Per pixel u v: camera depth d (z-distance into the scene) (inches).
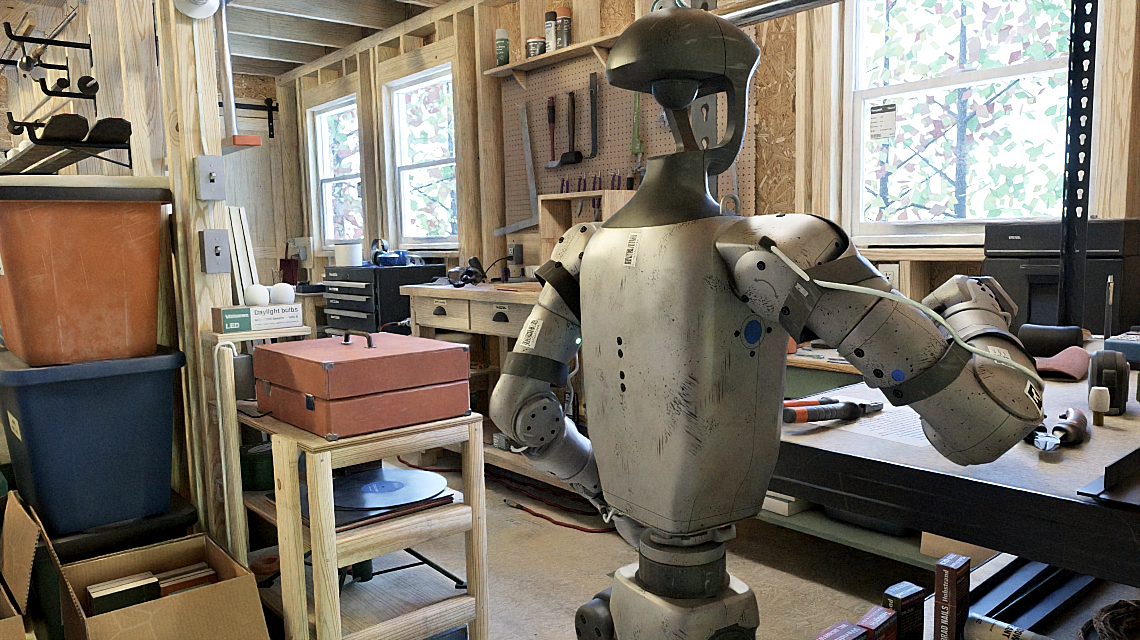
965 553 87.99
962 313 27.62
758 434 29.18
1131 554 26.52
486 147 176.99
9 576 64.01
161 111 102.04
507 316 131.45
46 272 75.97
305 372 66.51
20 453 84.67
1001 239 86.58
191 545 78.09
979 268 104.93
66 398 77.61
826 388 93.67
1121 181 87.50
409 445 68.46
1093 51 67.25
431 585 76.78
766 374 28.97
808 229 26.06
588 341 32.64
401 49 198.39
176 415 100.20
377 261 200.87
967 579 51.30
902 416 40.61
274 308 81.66
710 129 37.80
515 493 142.06
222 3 83.00
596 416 32.81
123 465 81.87
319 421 65.25
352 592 75.66
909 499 32.17
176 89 79.70
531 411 34.76
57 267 76.66
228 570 73.62
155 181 84.32
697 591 31.24
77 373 76.86
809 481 35.63
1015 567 61.26
